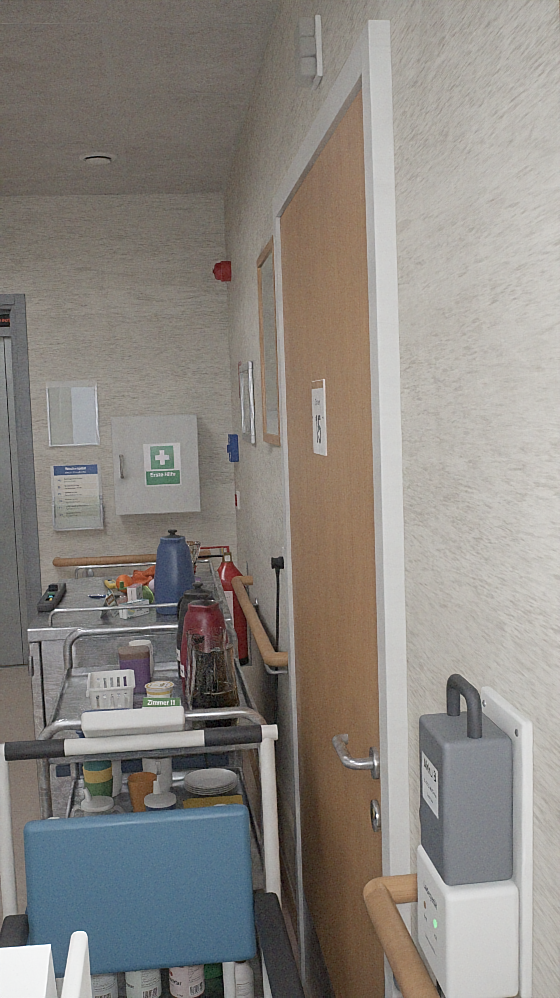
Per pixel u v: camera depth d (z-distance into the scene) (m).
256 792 4.140
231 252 4.389
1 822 1.824
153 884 1.736
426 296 1.261
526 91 0.891
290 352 2.426
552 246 0.853
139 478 4.643
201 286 4.748
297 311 2.273
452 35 1.097
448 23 1.108
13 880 1.834
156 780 2.595
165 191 4.644
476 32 1.016
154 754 2.130
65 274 4.668
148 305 4.727
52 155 3.907
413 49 1.260
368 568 1.604
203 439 4.817
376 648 1.570
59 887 1.716
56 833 1.719
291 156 2.399
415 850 1.455
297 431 2.367
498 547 1.032
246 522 4.244
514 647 0.997
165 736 1.862
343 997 2.056
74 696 2.574
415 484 1.363
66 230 4.649
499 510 1.024
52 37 2.666
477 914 0.964
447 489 1.209
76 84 3.066
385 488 1.431
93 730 1.815
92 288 4.689
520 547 0.967
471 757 0.961
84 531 4.790
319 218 1.915
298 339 2.278
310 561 2.251
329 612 2.016
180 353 4.766
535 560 0.929
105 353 4.724
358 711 1.747
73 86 3.084
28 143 3.716
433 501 1.275
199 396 4.795
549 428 0.880
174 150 3.911
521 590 0.970
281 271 2.529
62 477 4.743
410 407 1.370
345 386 1.729
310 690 2.349
